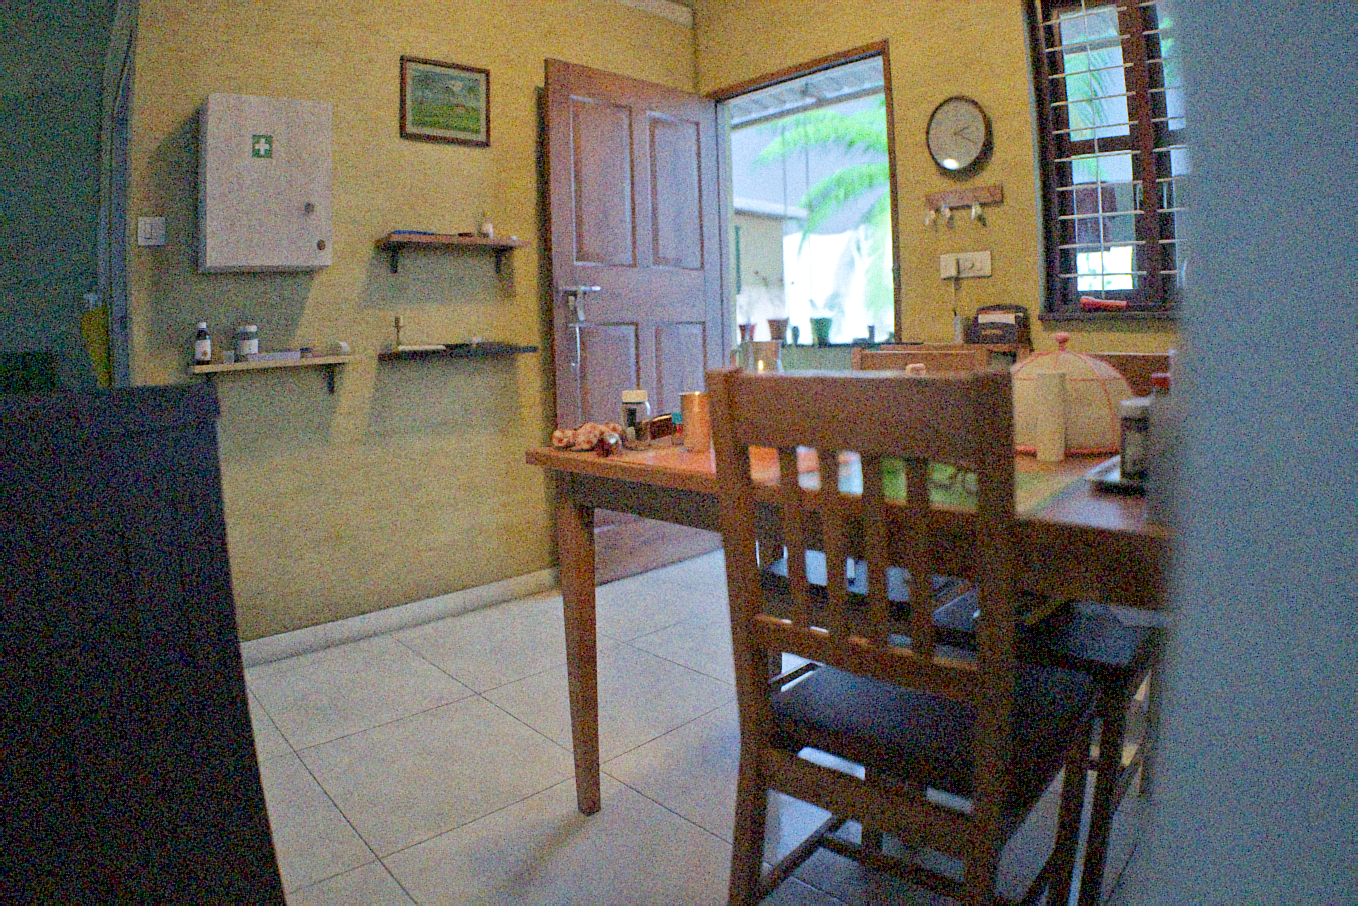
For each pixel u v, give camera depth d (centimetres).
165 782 85.9
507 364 321.2
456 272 302.6
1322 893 16.7
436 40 289.1
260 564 252.2
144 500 86.1
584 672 165.5
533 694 233.7
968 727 102.8
